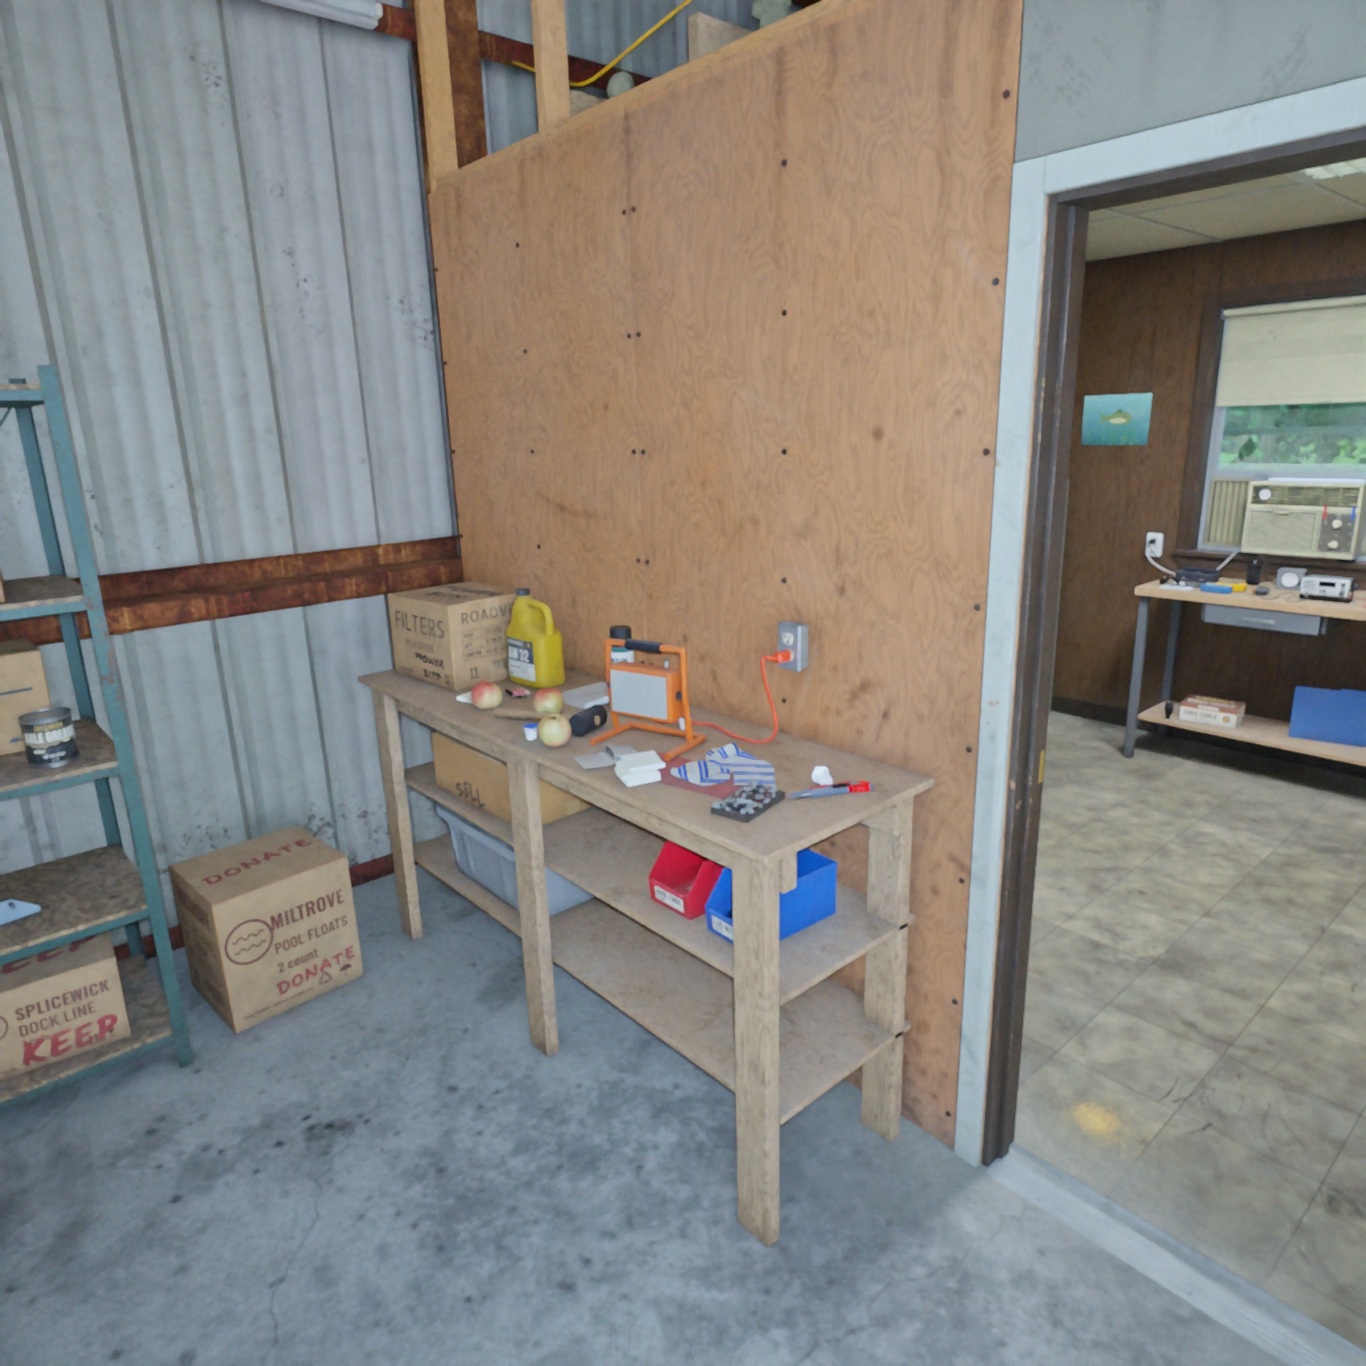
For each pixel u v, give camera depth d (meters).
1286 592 4.098
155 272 2.795
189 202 2.804
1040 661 1.809
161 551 2.919
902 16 1.696
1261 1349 1.680
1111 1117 2.240
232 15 2.811
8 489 2.637
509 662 2.798
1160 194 1.532
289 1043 2.615
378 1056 2.548
